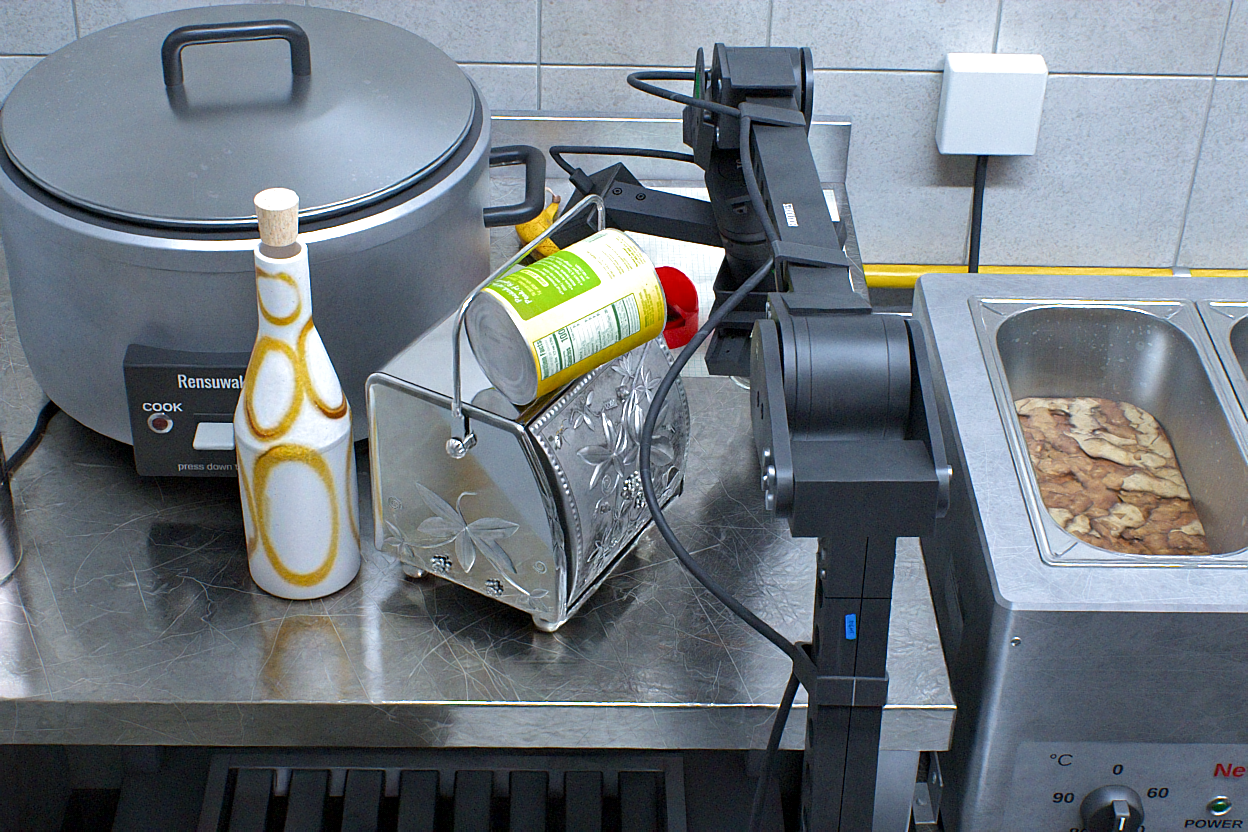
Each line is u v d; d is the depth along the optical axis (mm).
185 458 1432
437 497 1330
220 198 1369
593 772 2173
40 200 1392
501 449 1278
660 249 1768
